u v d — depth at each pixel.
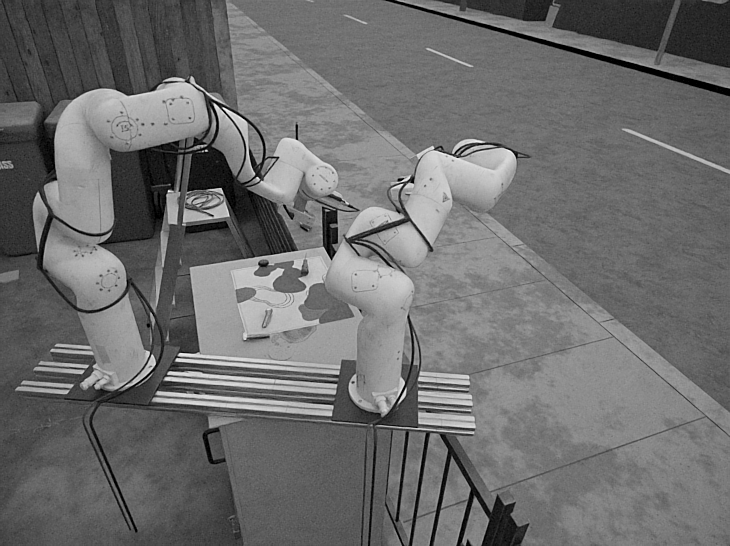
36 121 2.864
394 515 1.715
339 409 1.032
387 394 1.019
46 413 2.181
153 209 3.589
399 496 1.612
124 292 0.968
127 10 3.168
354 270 0.913
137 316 2.757
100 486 1.903
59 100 3.306
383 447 1.304
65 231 0.883
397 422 1.009
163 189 3.849
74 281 0.904
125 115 0.780
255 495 1.222
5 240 3.106
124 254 3.285
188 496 1.882
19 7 2.976
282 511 1.300
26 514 1.801
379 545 1.591
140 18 3.218
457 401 1.070
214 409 1.039
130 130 0.792
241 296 1.405
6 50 3.068
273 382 1.096
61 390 1.055
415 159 1.311
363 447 1.272
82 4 3.077
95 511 1.820
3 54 3.075
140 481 1.926
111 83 3.354
